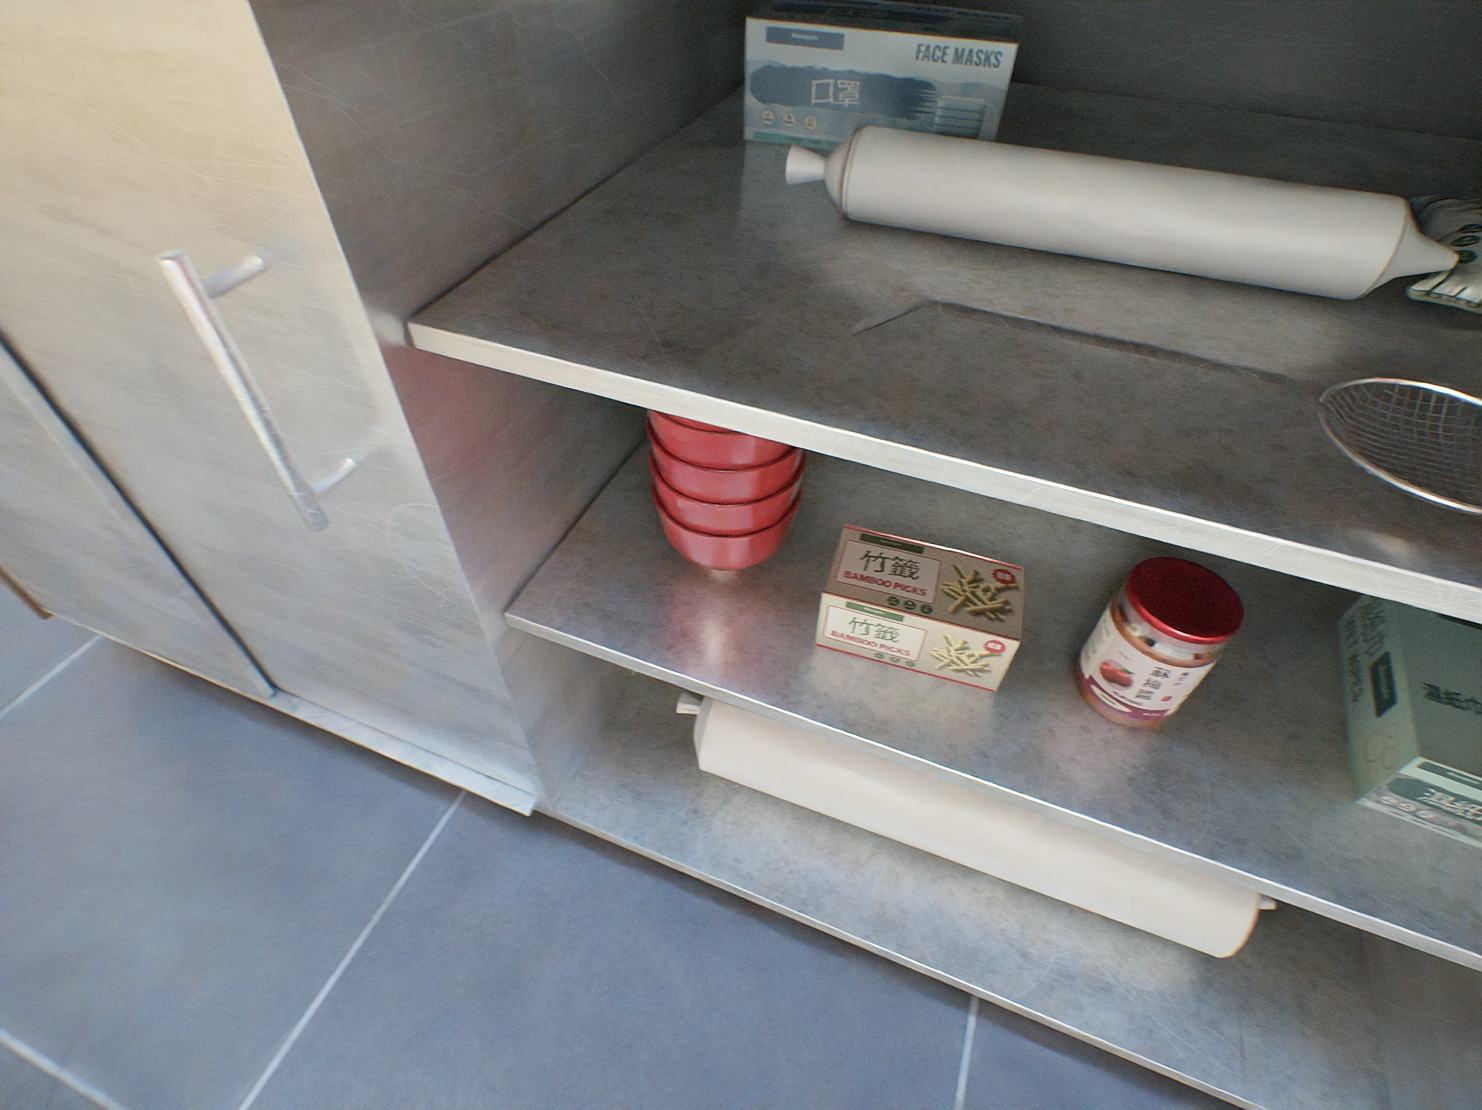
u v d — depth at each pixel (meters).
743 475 0.483
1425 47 0.600
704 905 0.814
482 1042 0.722
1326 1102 0.604
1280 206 0.392
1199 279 0.435
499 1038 0.725
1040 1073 0.714
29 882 0.816
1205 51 0.651
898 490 0.662
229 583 0.681
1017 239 0.442
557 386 0.544
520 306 0.397
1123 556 0.611
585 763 0.798
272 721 0.959
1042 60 0.698
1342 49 0.618
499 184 0.426
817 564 0.598
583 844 0.857
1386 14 0.596
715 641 0.543
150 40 0.305
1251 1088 0.610
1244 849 0.444
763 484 0.496
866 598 0.497
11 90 0.354
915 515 0.640
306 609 0.654
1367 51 0.614
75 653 1.028
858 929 0.688
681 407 0.353
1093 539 0.624
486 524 0.509
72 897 0.806
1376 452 0.324
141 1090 0.691
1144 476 0.310
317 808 0.881
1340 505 0.299
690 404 0.350
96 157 0.364
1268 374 0.320
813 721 0.499
